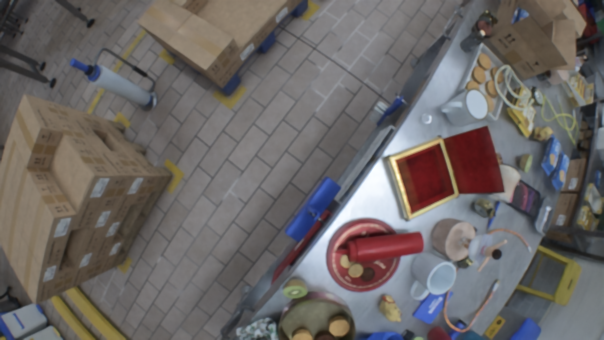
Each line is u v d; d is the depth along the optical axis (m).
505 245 0.578
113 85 1.056
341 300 0.561
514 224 0.580
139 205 1.311
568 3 0.435
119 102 1.488
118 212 1.084
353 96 1.464
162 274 1.445
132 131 1.479
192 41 1.060
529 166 0.561
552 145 0.541
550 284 1.040
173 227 1.454
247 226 1.448
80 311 1.441
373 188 0.591
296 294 0.556
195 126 1.472
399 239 0.522
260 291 1.198
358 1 1.486
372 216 0.589
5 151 0.646
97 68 0.920
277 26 1.342
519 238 0.578
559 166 0.544
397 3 1.483
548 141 0.566
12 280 1.460
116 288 1.445
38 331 1.257
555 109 0.588
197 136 1.470
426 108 0.595
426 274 0.501
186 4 1.092
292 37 1.482
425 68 1.223
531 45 0.463
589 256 0.780
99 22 1.520
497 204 0.576
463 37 0.600
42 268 0.635
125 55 1.500
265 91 1.472
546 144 0.585
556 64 0.418
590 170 0.866
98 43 1.511
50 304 1.446
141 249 1.452
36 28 1.552
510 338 0.870
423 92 0.597
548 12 0.468
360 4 1.485
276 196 1.452
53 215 0.635
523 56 0.526
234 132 1.467
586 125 1.082
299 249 1.034
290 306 0.546
